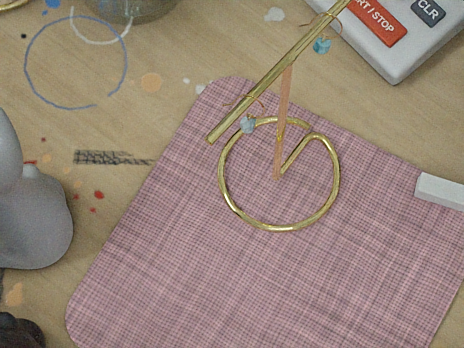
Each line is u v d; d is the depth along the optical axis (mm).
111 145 588
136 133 590
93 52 606
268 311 556
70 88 599
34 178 542
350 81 600
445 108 595
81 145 588
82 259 567
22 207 516
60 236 547
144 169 583
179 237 568
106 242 568
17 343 508
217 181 576
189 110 594
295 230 567
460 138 589
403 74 589
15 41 608
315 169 581
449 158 585
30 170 543
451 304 559
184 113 594
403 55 588
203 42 608
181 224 571
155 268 563
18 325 522
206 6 615
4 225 518
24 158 585
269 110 592
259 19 612
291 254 565
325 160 582
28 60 604
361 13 593
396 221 571
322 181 579
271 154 583
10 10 612
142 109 595
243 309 556
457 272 562
